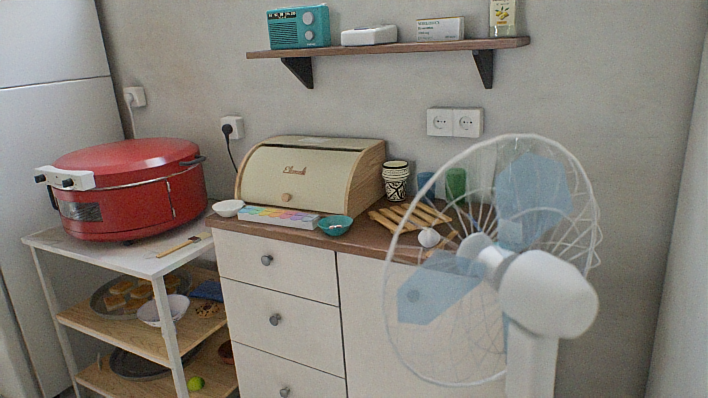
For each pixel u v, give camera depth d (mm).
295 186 1404
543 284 641
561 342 1425
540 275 649
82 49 1884
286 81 1619
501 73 1269
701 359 655
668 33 1067
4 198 1703
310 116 1616
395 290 1191
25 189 1760
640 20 1084
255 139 1769
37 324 1850
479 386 1158
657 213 1191
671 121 1116
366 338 1292
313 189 1375
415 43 1220
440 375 1207
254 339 1534
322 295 1322
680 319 879
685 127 1106
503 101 1289
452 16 1285
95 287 2043
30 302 1819
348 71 1491
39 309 1851
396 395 1304
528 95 1253
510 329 728
